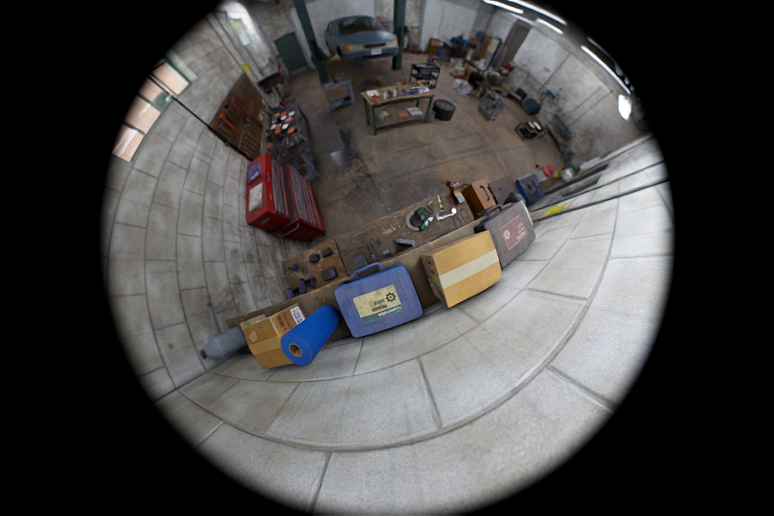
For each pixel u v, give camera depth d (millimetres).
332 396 202
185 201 418
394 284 475
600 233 175
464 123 2837
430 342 320
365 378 253
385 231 1489
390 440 87
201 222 554
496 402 91
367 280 477
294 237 1843
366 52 1835
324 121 2845
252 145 1296
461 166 2602
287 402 174
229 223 846
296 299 544
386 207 2459
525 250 514
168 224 283
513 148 2758
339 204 2474
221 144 761
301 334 293
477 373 160
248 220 1042
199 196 545
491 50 2932
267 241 1338
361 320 455
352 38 1520
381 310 461
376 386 219
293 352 275
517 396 79
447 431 81
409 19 2124
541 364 97
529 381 87
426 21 2197
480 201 1501
